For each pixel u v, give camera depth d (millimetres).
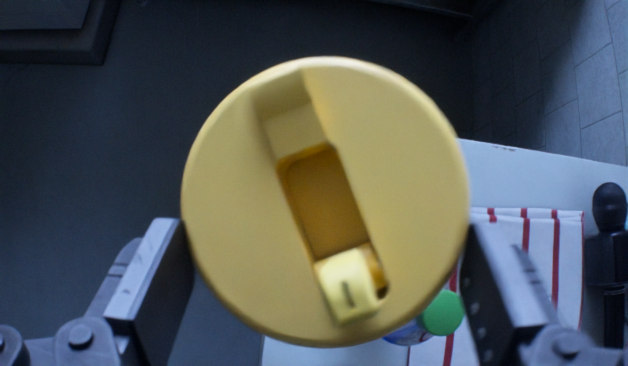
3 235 1315
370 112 108
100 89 1426
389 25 1541
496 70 1335
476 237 101
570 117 914
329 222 122
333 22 1526
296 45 1501
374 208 106
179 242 107
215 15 1500
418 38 1542
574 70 899
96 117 1409
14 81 1407
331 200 122
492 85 1362
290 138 108
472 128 1500
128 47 1458
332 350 482
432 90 1511
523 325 74
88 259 1331
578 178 540
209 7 1503
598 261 471
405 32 1542
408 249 105
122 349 76
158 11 1488
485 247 95
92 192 1368
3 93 1396
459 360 483
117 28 1467
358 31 1527
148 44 1465
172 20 1486
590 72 835
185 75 1455
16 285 1291
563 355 65
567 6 918
